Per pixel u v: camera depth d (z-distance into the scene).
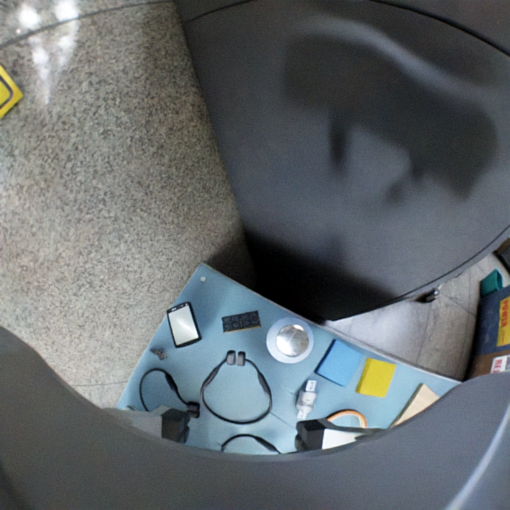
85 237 0.140
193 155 0.234
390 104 0.086
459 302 0.791
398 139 0.110
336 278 0.428
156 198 0.215
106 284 0.187
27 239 0.066
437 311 0.824
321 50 0.072
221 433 0.200
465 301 0.773
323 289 0.543
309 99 0.126
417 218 0.163
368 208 0.204
